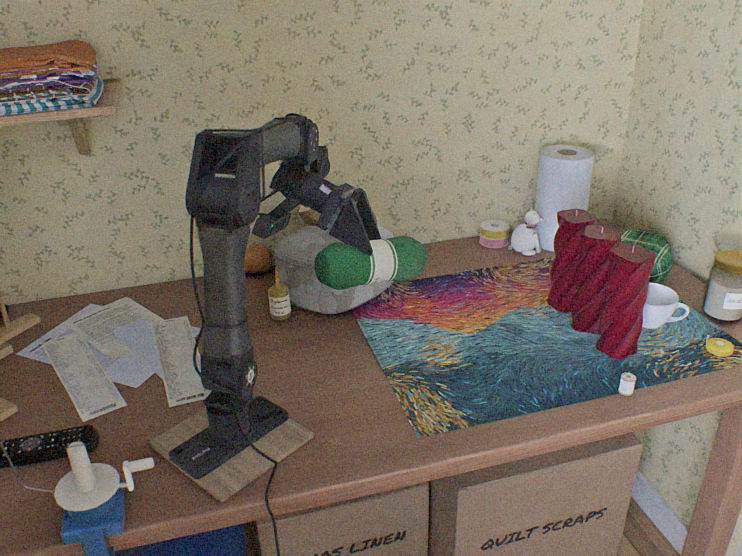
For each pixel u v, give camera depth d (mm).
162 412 1147
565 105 1675
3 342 1291
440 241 1723
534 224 1617
